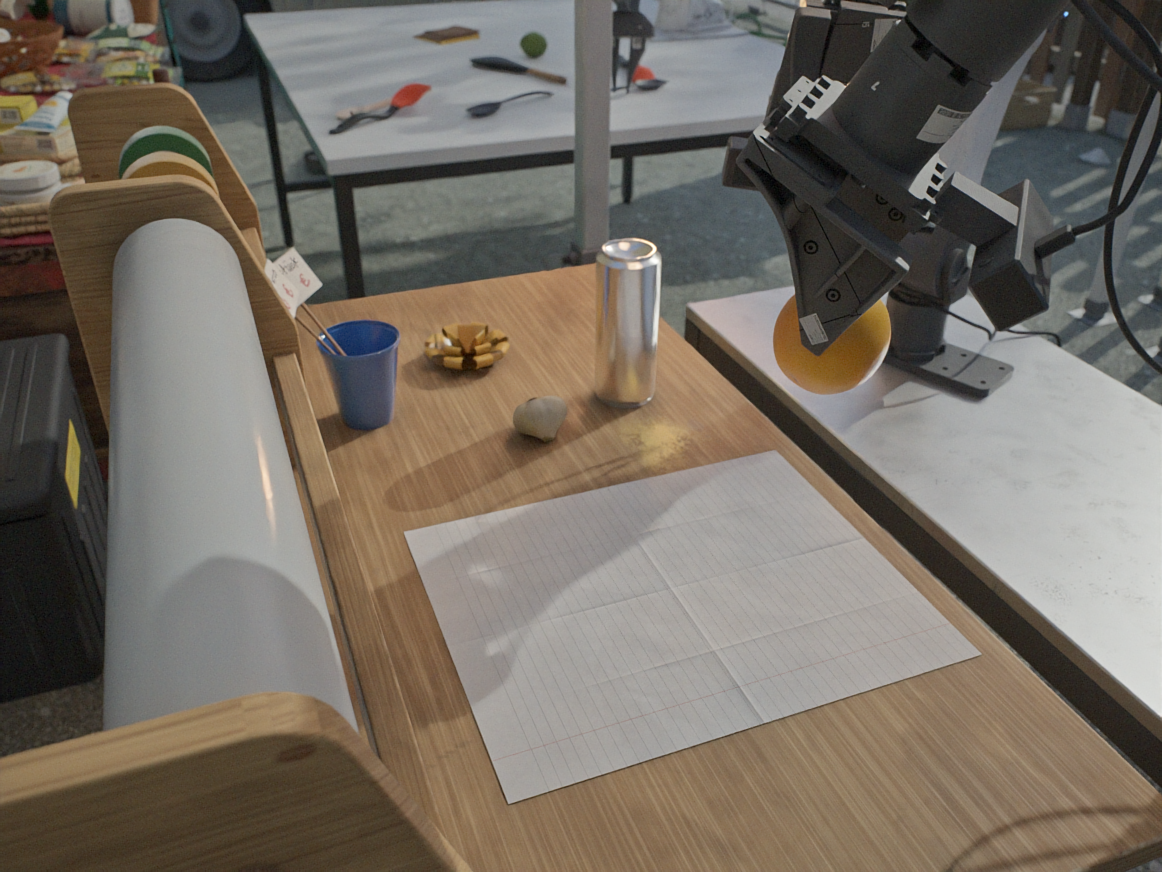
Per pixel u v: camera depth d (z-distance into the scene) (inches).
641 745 23.55
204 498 16.59
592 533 30.41
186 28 208.46
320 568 29.02
